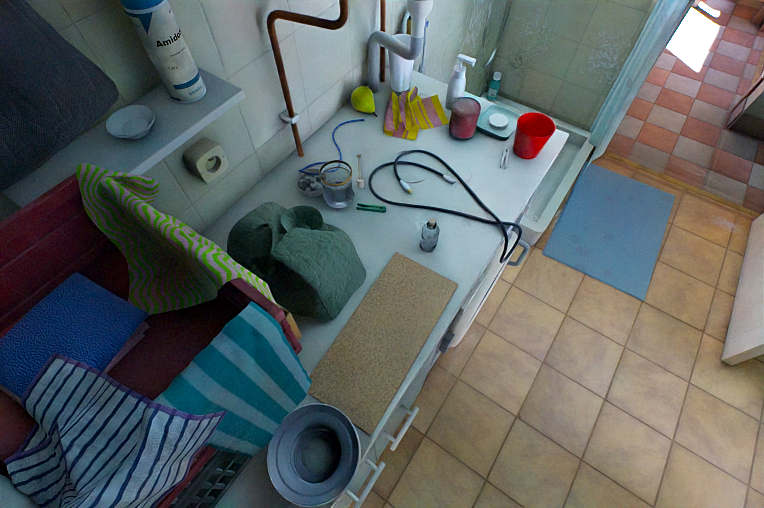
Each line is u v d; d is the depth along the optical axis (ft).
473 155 3.569
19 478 1.354
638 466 4.786
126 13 1.804
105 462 1.296
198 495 1.962
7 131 1.573
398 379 2.512
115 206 1.697
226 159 2.803
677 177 7.186
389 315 2.738
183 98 2.148
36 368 1.477
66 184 1.605
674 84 8.572
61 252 1.743
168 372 1.602
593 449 4.885
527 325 5.729
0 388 1.528
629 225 6.619
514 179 3.418
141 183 1.773
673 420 5.053
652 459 4.825
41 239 1.642
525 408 5.138
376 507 4.583
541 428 5.012
